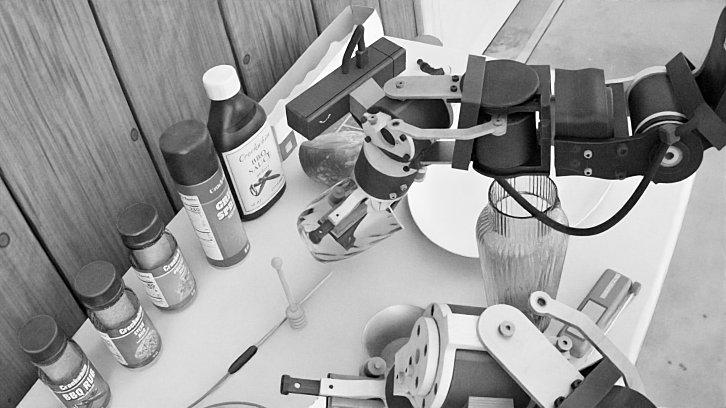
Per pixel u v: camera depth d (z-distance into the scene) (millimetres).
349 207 698
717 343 1529
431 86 604
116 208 953
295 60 1229
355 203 697
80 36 820
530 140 605
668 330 1581
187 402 777
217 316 856
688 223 1787
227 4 1039
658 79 577
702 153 542
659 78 578
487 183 936
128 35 889
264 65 1158
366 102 647
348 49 645
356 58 655
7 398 841
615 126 565
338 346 805
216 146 869
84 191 893
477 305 817
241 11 1071
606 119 550
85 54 835
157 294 836
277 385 780
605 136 559
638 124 562
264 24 1129
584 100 566
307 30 1235
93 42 841
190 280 859
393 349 789
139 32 904
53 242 866
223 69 848
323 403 691
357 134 966
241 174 901
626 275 812
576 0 2570
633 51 2316
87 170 889
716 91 527
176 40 969
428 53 1161
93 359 832
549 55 2354
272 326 836
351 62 667
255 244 928
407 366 380
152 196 1011
